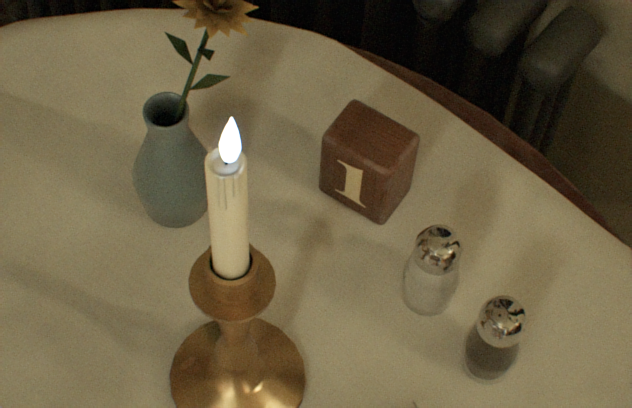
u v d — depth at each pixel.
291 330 0.846
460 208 0.904
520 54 1.063
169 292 0.858
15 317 0.842
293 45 0.976
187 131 0.813
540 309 0.860
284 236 0.885
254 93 0.952
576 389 0.826
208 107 0.943
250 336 0.776
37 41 0.962
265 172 0.914
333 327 0.848
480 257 0.882
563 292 0.867
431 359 0.838
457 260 0.798
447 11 1.081
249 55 0.969
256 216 0.893
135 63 0.963
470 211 0.903
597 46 1.155
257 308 0.688
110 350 0.832
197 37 0.975
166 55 0.967
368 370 0.832
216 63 0.965
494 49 1.065
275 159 0.920
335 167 0.863
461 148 0.929
